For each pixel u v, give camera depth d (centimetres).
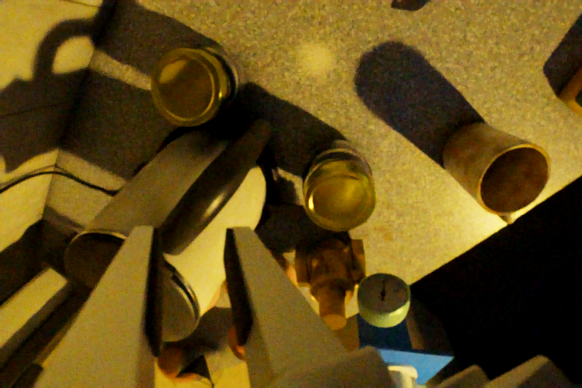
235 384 87.5
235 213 24.2
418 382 53.8
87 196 42.0
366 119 30.0
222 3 25.5
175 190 20.3
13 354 30.4
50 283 39.4
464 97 26.8
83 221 45.4
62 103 30.9
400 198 34.4
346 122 30.5
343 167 23.3
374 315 25.7
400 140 30.6
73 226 46.7
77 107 33.7
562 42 22.0
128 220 16.5
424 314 148.7
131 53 29.2
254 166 30.1
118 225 16.1
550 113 25.7
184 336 19.0
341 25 25.3
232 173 15.0
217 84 21.0
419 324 132.3
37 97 26.2
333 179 24.1
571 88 23.1
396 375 48.8
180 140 28.1
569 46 22.1
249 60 28.4
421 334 125.8
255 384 5.5
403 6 23.2
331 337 5.1
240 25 26.5
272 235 40.2
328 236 38.9
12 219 37.4
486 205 24.3
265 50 27.6
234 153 16.1
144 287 5.2
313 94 29.4
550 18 21.2
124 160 37.2
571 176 28.9
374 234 37.7
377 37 25.3
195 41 27.8
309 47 26.8
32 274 59.9
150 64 29.7
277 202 37.2
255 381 5.5
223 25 26.7
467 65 25.1
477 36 23.5
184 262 17.1
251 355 5.8
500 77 25.0
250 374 5.9
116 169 38.2
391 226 36.7
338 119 30.5
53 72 25.8
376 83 27.8
